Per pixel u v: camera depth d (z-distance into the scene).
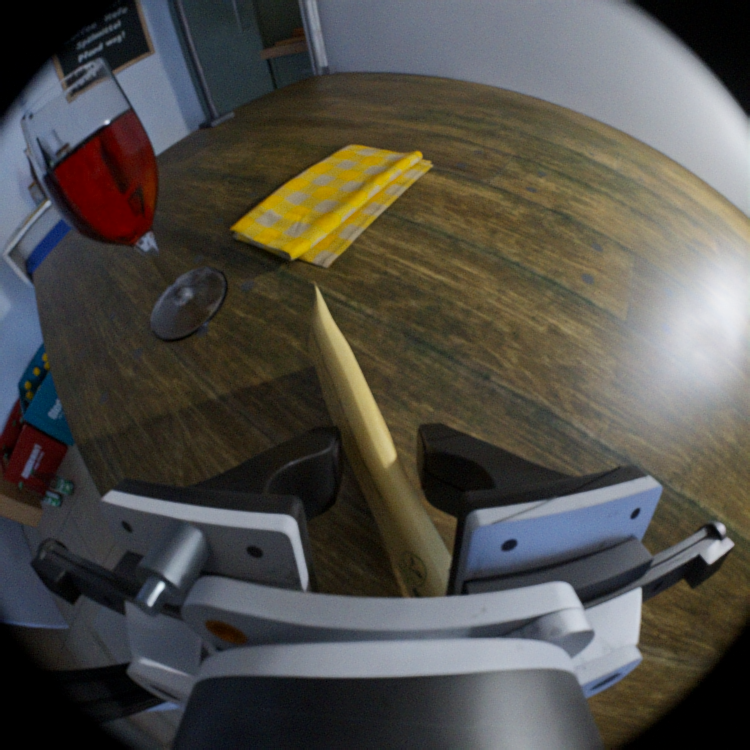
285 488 0.089
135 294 0.253
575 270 0.213
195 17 0.605
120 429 0.187
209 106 0.469
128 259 0.286
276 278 0.233
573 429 0.160
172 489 0.055
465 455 0.093
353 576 0.138
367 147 0.316
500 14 0.317
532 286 0.208
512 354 0.185
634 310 0.192
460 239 0.235
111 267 0.287
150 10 0.482
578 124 0.377
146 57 0.690
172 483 0.166
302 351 0.200
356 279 0.224
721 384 0.154
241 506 0.052
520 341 0.189
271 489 0.080
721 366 0.160
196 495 0.054
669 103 0.258
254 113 0.490
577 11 0.220
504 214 0.248
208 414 0.186
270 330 0.211
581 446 0.155
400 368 0.188
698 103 0.204
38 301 0.301
